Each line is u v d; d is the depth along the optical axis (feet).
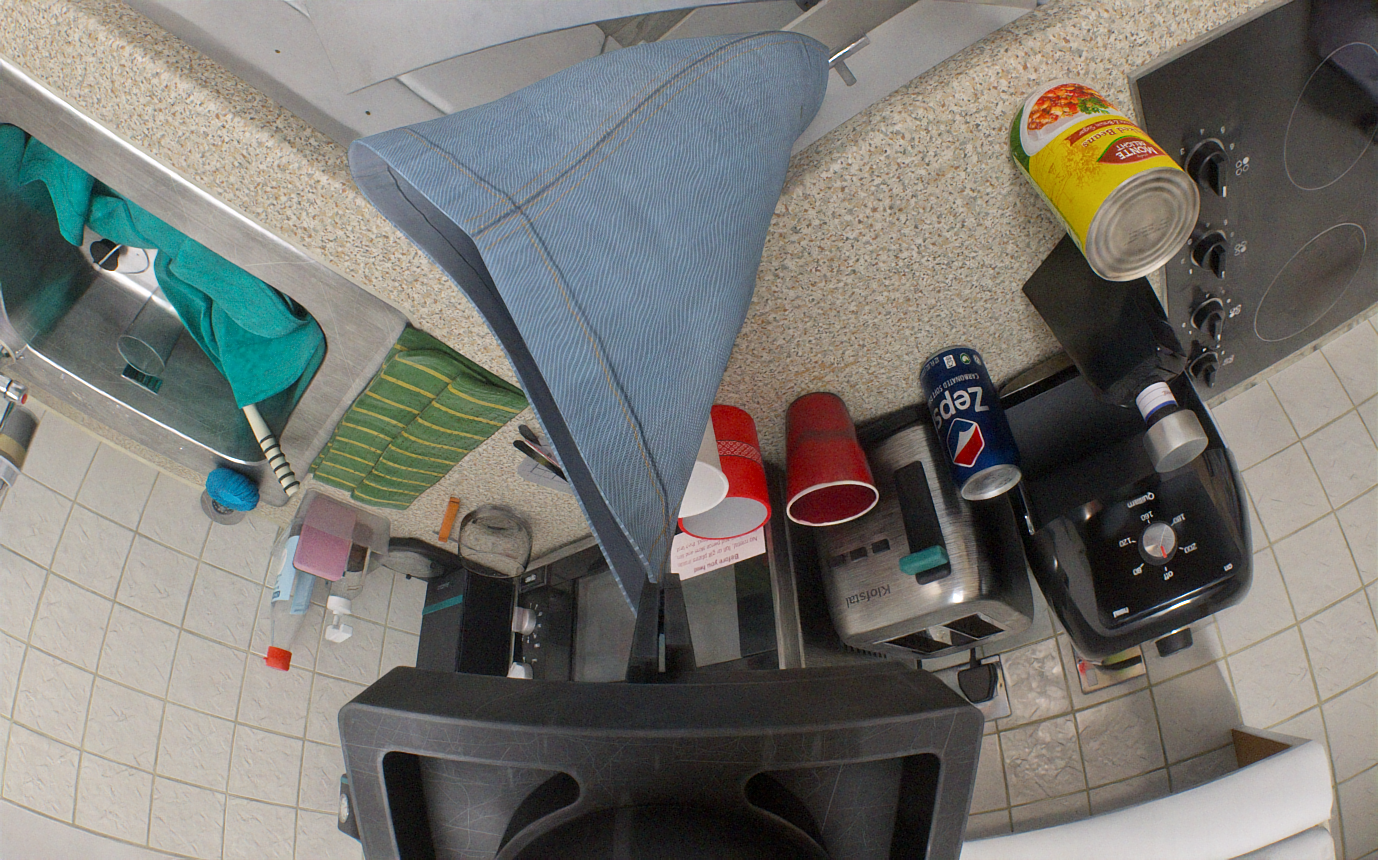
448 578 2.619
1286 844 0.538
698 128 0.702
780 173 0.762
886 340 1.461
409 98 1.339
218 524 2.027
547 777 0.267
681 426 0.614
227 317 1.609
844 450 1.469
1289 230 1.025
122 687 1.370
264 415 1.933
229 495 1.883
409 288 1.232
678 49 0.775
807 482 1.440
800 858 0.214
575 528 2.327
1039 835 0.954
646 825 0.209
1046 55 0.806
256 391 1.672
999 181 1.050
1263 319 1.338
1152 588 1.022
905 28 1.191
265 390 1.684
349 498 2.083
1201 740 1.332
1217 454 1.055
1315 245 1.049
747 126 0.718
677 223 0.662
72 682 1.190
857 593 1.535
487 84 1.673
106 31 0.556
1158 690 1.541
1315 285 1.183
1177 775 1.335
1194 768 1.301
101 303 1.447
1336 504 1.254
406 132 0.715
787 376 1.571
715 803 0.230
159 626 1.619
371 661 2.383
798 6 2.684
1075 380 1.465
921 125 0.956
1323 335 1.393
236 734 1.695
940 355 1.469
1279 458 1.499
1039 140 0.852
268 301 1.383
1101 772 1.545
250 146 0.860
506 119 0.748
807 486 1.433
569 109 0.745
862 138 1.010
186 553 1.850
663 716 0.248
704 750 0.232
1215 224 1.055
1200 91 0.776
